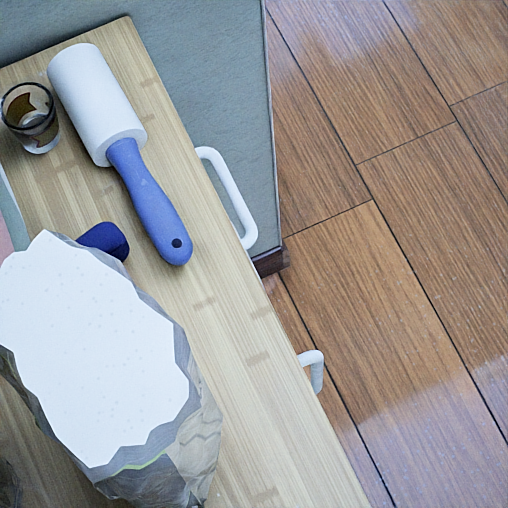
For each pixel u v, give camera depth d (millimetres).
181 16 1051
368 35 1930
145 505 742
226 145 1330
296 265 1769
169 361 628
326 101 1883
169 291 890
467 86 1878
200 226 910
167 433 620
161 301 887
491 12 1935
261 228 1609
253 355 864
